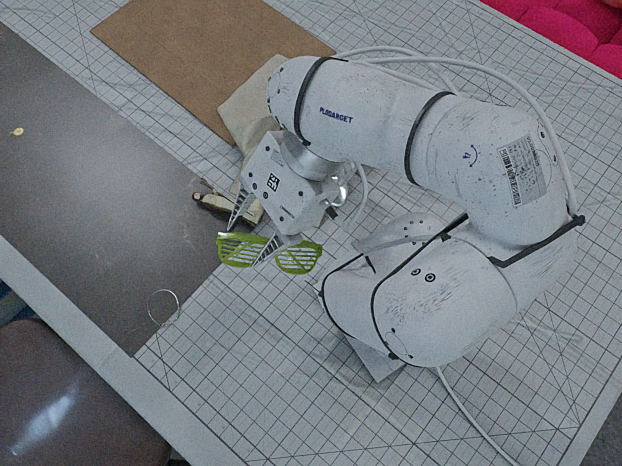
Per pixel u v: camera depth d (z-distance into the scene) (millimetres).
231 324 853
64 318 858
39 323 1079
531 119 371
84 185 954
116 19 1106
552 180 375
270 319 856
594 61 1438
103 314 859
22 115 1015
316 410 800
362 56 1070
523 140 359
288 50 1072
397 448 778
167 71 1052
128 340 842
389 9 1120
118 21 1104
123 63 1066
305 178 596
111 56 1073
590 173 961
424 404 803
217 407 802
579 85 1039
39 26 1105
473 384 814
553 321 853
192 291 874
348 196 944
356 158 467
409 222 606
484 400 805
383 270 581
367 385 814
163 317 857
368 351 825
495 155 359
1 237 915
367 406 802
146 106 1023
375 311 421
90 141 991
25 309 1441
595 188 949
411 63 1063
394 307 399
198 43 1080
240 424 792
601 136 992
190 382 817
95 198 943
